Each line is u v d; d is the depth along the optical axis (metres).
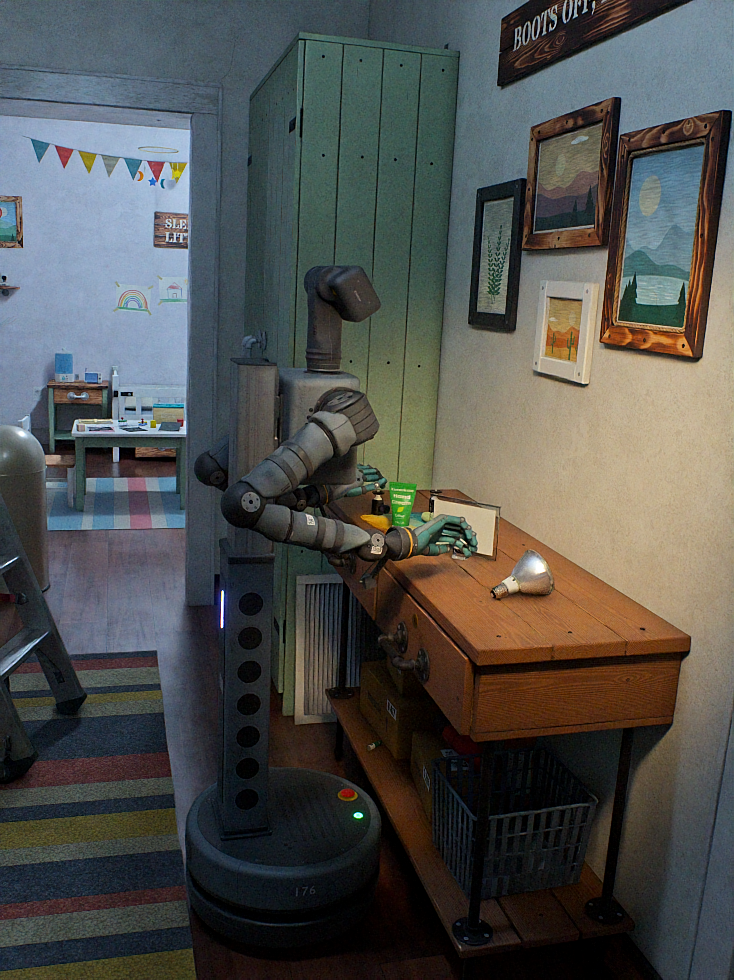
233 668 1.898
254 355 3.440
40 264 7.290
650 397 1.762
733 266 1.517
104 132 7.197
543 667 1.592
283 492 1.619
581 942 2.006
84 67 3.447
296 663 2.947
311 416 1.693
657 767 1.746
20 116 7.006
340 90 2.640
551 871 1.927
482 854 1.689
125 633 3.662
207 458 2.049
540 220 2.190
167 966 1.882
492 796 2.046
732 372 1.524
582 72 1.998
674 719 1.692
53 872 2.162
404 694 2.392
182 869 2.204
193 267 3.700
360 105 2.664
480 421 2.589
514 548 2.150
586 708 1.634
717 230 1.552
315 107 2.633
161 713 2.998
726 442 1.541
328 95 2.635
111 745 2.774
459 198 2.727
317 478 1.829
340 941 1.989
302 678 2.959
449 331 2.822
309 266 2.729
